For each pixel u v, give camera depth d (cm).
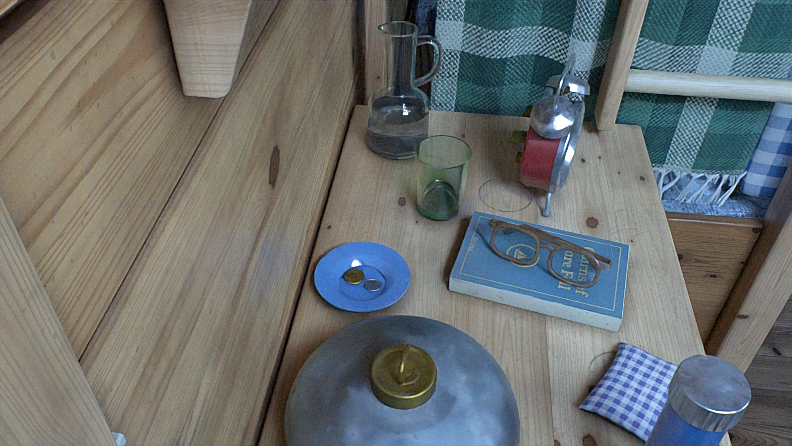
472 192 87.4
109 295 31.6
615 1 88.4
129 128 32.1
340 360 58.9
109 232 31.1
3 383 22.1
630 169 91.6
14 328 22.4
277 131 59.6
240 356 54.1
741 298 120.5
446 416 54.5
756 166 112.0
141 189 34.0
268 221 59.8
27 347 23.3
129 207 32.8
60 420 25.7
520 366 67.3
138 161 33.4
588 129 98.6
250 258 56.1
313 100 74.7
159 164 35.8
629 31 84.6
